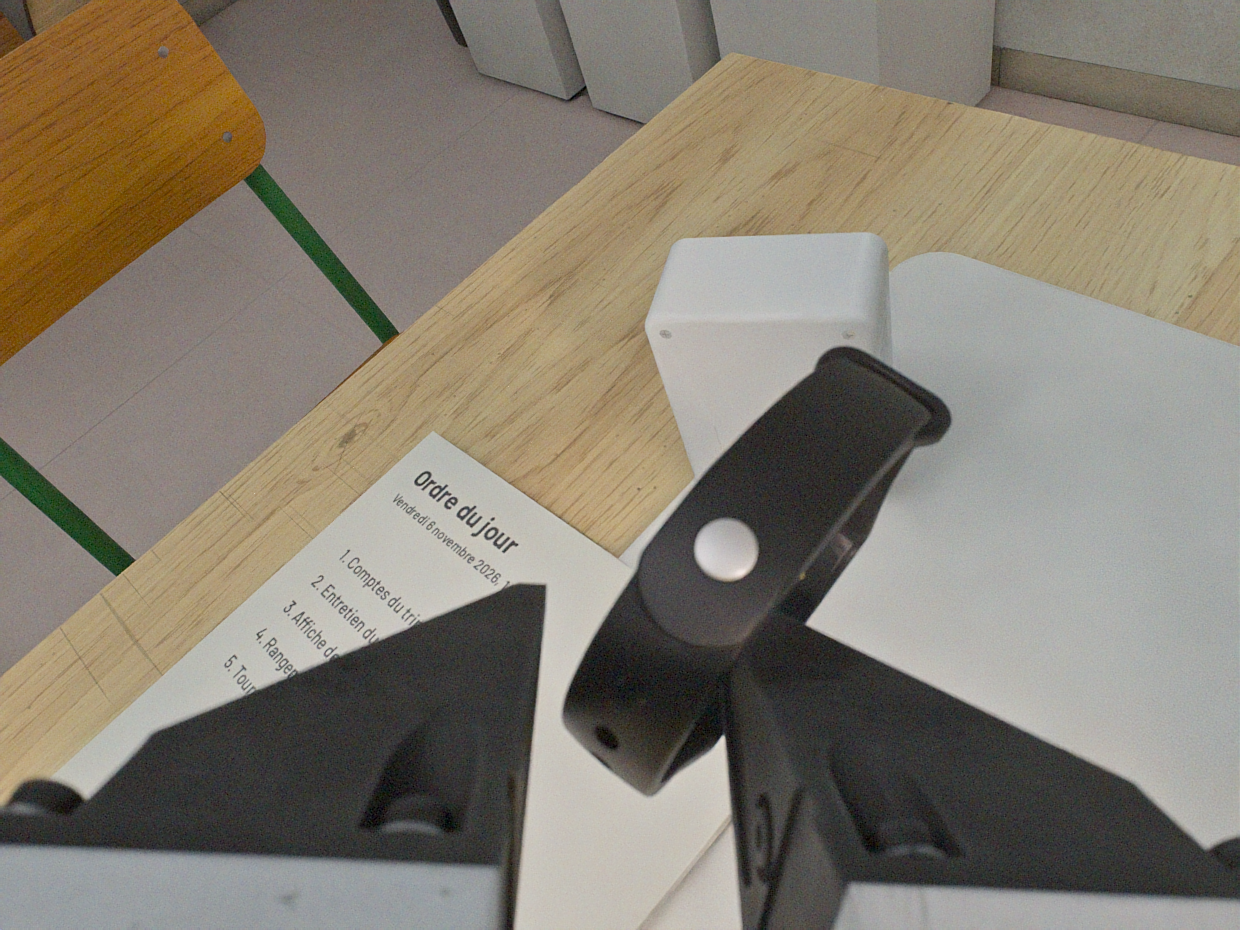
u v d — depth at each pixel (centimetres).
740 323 26.1
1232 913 6.2
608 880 26.0
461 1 198.3
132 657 37.2
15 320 72.3
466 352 43.1
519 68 201.2
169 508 154.3
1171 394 31.4
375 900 5.8
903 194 41.7
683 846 25.9
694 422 30.4
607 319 41.9
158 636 37.5
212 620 37.2
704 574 9.1
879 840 7.0
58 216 72.5
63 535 157.3
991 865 6.7
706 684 9.3
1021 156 41.1
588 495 36.0
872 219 41.2
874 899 6.1
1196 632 26.5
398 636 10.3
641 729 9.8
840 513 9.5
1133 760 24.9
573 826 27.2
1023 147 41.4
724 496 9.4
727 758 11.1
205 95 76.0
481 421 40.0
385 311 171.4
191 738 7.7
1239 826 23.4
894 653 28.5
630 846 26.4
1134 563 28.2
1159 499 29.2
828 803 7.4
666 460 36.0
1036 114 156.3
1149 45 140.8
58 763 35.0
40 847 6.1
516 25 190.3
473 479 37.3
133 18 71.2
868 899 6.1
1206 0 131.0
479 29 201.3
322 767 7.4
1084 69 149.9
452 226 182.4
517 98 206.0
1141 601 27.4
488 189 187.0
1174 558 28.0
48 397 183.7
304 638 34.7
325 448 41.7
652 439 36.9
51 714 36.5
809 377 10.9
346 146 213.6
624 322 41.4
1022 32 153.6
